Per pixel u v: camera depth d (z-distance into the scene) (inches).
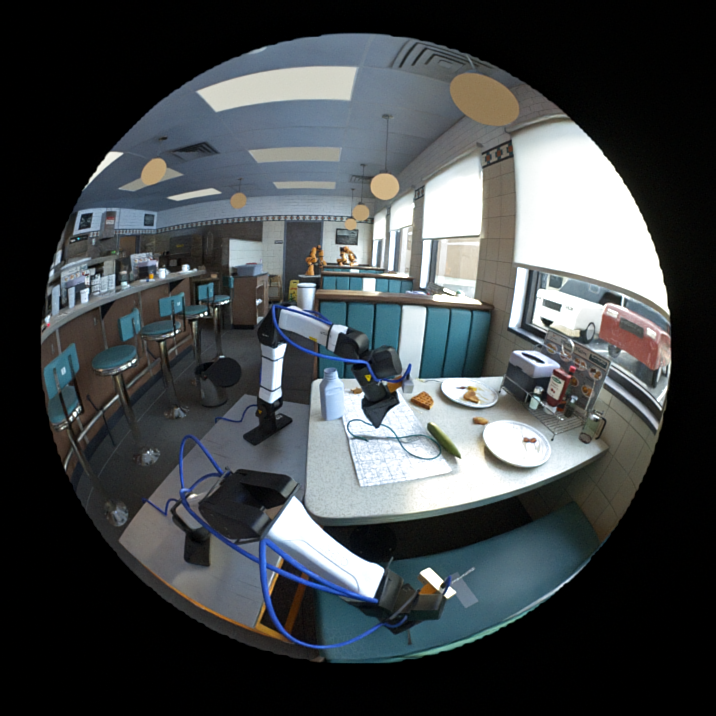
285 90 52.10
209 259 235.30
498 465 26.32
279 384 33.62
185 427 71.12
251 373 111.83
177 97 31.44
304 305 191.60
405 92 53.41
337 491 23.25
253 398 44.12
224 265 154.35
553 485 37.47
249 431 34.95
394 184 79.38
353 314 59.71
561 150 28.12
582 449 26.40
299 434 36.26
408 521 48.85
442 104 56.95
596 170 20.77
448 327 63.55
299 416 40.47
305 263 249.70
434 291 97.86
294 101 60.65
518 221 49.62
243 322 170.36
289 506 10.81
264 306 189.00
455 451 27.92
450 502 21.86
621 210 18.84
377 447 29.66
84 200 65.29
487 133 53.06
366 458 27.83
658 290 14.15
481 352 65.95
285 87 50.04
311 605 28.77
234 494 11.33
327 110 69.76
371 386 27.13
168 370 71.70
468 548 25.83
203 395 81.75
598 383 28.77
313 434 31.49
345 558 10.61
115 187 87.55
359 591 9.56
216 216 221.39
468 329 63.76
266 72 37.91
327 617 16.87
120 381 46.33
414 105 61.58
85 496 27.67
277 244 239.80
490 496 22.04
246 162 122.42
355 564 10.67
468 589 19.42
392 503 22.05
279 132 87.32
